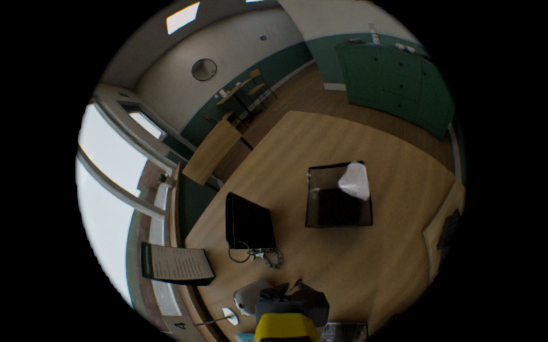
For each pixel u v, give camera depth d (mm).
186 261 192
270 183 275
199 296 204
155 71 921
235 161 1829
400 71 317
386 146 163
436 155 309
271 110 2131
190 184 922
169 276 117
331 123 268
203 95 1882
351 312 54
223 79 1943
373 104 894
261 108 2453
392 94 588
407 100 467
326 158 231
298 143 293
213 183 1408
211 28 999
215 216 319
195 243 307
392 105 680
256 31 1544
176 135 1711
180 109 1720
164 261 143
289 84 2523
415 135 537
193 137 2165
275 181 271
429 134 396
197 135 2205
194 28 731
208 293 179
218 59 1613
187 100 1725
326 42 814
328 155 231
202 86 1767
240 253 216
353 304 65
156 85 1115
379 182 148
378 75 563
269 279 158
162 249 168
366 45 377
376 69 526
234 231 128
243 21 1194
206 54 1397
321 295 63
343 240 141
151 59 614
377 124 864
